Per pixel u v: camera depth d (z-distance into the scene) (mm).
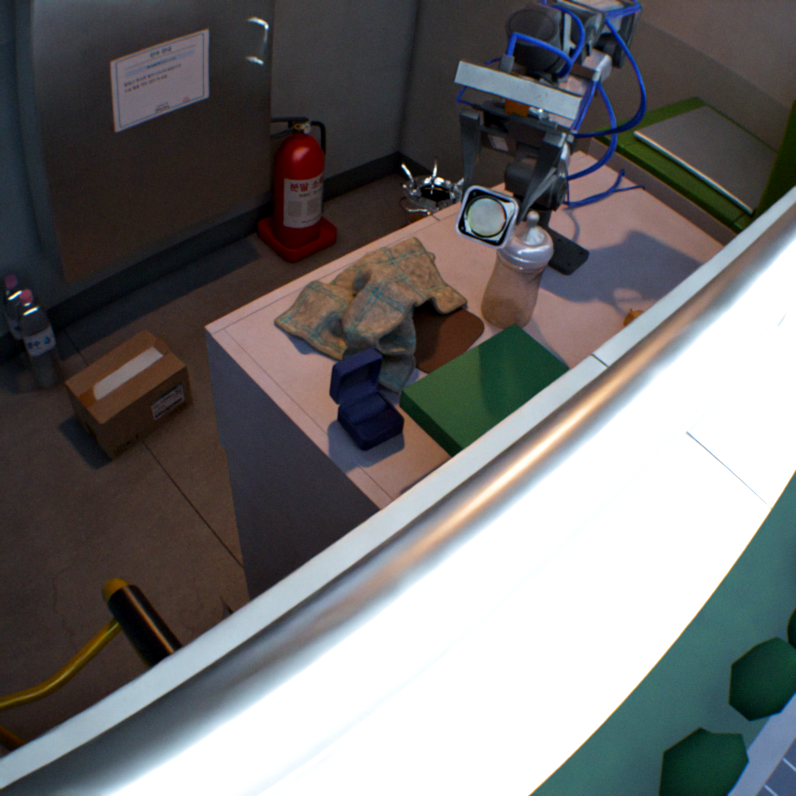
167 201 1764
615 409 253
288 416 817
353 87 2209
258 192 1979
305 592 361
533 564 223
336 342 890
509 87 645
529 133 716
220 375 927
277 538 1088
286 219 2209
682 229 1154
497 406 737
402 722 321
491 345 792
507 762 310
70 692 1333
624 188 1204
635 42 1622
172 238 2111
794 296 340
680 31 1488
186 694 178
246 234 2333
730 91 1482
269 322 907
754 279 318
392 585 203
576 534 235
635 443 250
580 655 350
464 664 343
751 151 1342
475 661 345
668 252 1102
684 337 283
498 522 219
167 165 1685
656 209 1182
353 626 193
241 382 880
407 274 956
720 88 1502
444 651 205
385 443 806
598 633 359
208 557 1604
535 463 235
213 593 1548
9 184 1546
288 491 941
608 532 400
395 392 844
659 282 1046
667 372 269
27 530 1575
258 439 932
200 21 1441
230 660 188
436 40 2154
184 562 1587
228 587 1562
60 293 1916
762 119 1450
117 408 1659
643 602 372
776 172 1018
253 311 919
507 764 309
